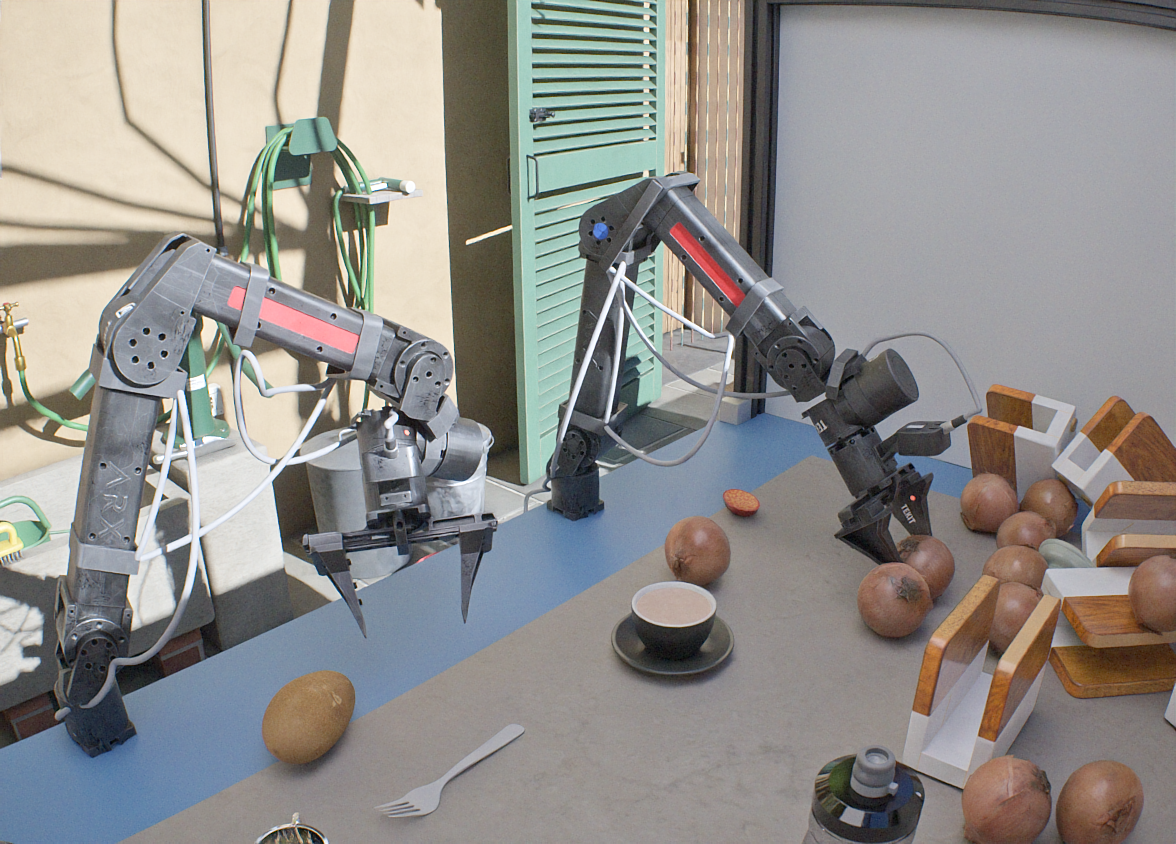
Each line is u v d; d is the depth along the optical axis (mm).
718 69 4182
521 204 2800
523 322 2926
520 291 2895
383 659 887
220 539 2117
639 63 3284
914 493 1006
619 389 1135
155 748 739
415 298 2962
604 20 3031
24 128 1896
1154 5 918
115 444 679
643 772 739
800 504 1205
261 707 807
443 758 753
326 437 2564
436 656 894
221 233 2373
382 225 2796
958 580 1013
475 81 2928
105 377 655
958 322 1261
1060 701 795
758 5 1286
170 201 2257
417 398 827
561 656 895
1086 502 1044
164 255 725
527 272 2894
